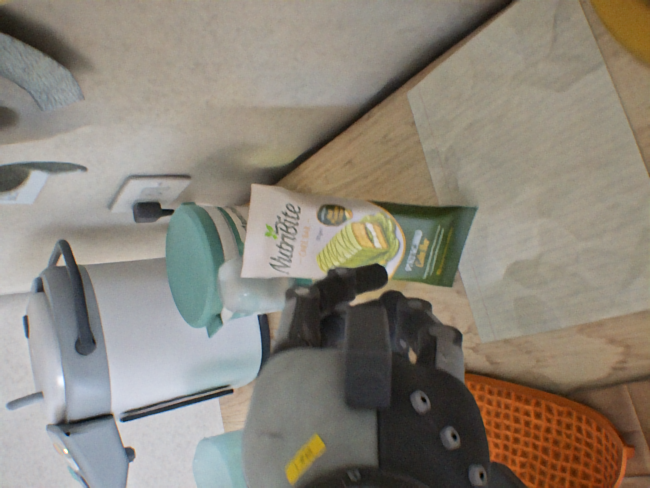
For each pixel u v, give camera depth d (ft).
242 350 2.364
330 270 0.923
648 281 1.072
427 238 1.374
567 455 1.220
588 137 1.146
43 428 3.558
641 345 1.100
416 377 0.604
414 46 1.472
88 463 1.967
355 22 1.292
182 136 1.720
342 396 0.559
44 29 1.051
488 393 1.405
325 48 1.380
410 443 0.533
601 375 1.181
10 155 1.573
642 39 0.630
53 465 3.535
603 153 1.122
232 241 1.680
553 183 1.226
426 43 1.470
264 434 0.592
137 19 1.098
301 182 2.116
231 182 2.285
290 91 1.572
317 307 0.811
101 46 1.160
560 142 1.201
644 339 1.093
